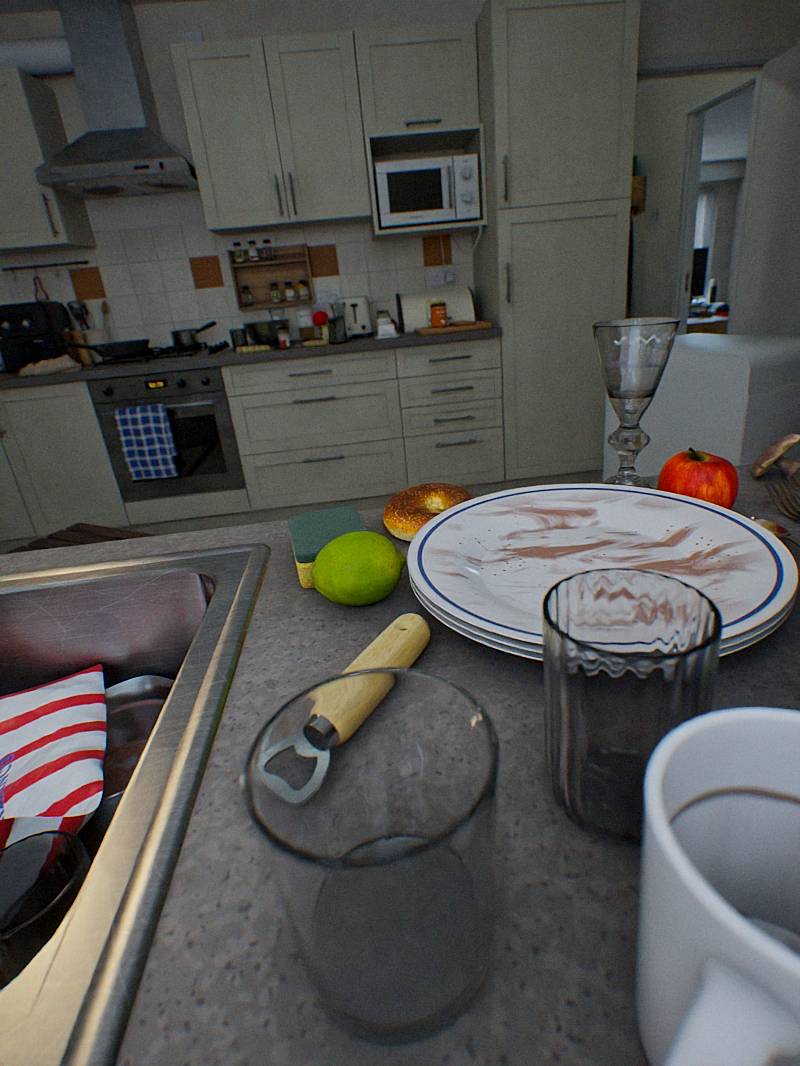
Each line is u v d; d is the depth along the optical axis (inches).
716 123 234.81
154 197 111.13
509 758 11.28
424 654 14.69
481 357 106.45
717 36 110.28
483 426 111.11
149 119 101.16
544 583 16.20
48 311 105.35
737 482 19.45
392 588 16.77
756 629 12.51
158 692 21.26
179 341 112.22
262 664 14.93
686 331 173.15
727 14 109.12
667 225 164.35
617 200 98.48
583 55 90.45
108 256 114.10
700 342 71.96
